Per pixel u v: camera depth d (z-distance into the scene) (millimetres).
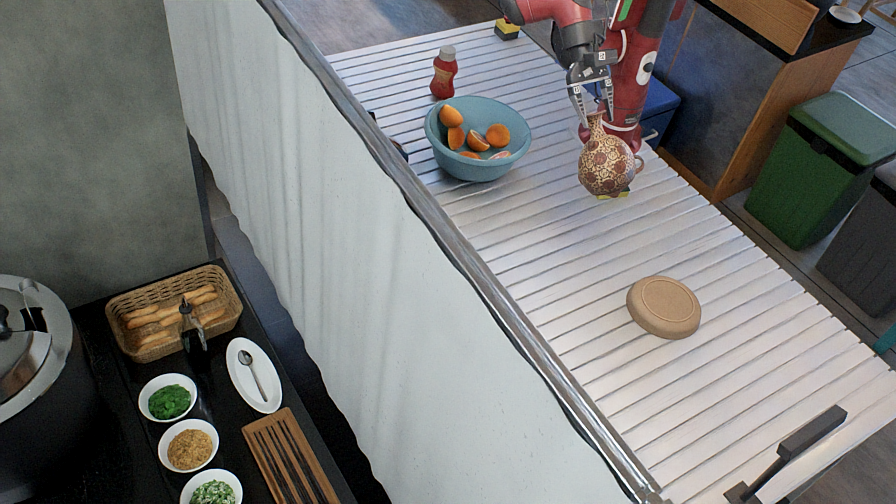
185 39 1778
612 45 2058
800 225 3264
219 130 1779
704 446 1626
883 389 1801
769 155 3284
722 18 3064
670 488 1546
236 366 1549
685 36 3260
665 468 1577
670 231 2094
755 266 2040
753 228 3425
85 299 1613
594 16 3699
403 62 2505
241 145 1599
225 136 1725
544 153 2264
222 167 1885
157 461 1392
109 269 1591
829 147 2997
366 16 4268
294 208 1396
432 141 2033
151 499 1342
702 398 1714
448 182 2116
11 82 1195
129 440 1413
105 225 1503
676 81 3388
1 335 1181
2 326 1190
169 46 1307
